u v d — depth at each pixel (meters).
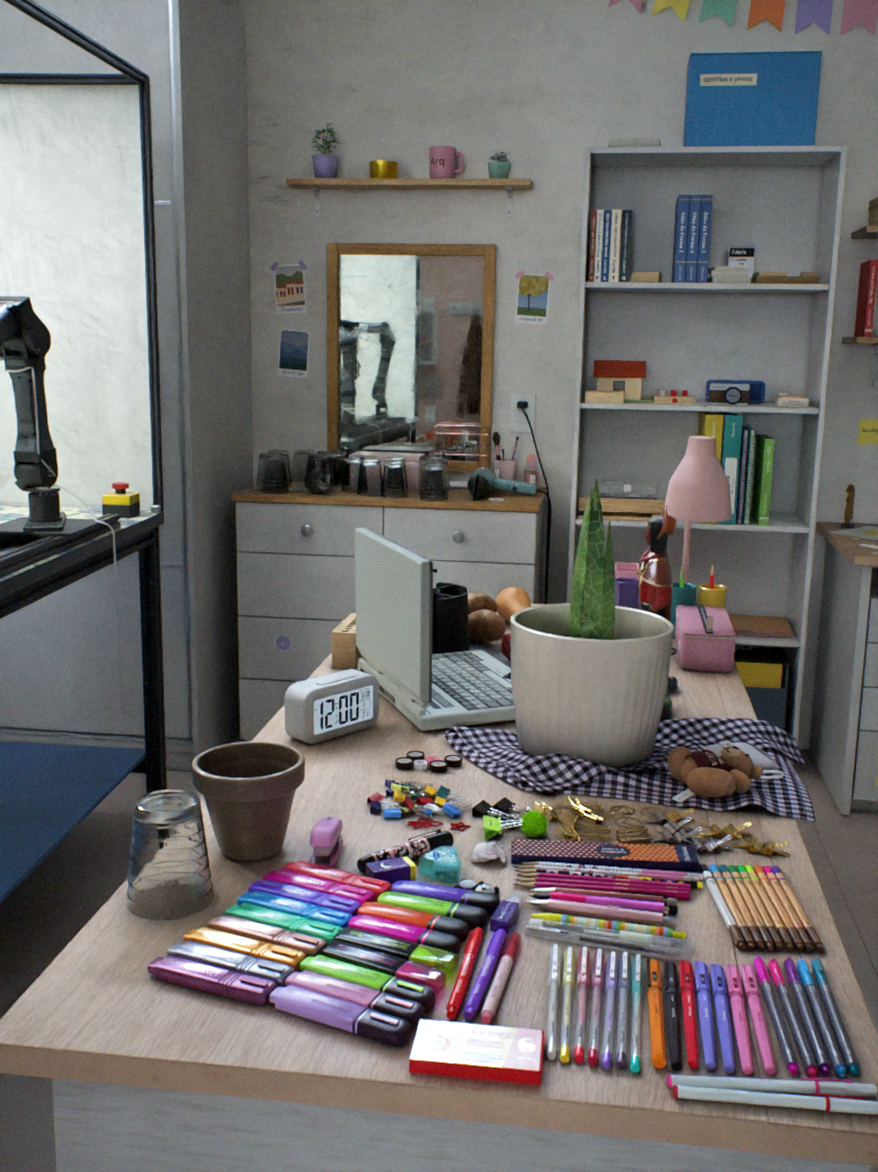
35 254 2.822
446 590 2.040
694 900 1.144
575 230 3.596
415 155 3.618
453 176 3.546
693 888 1.169
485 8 3.509
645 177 3.520
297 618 3.503
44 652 3.523
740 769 1.408
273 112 3.651
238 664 3.819
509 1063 0.864
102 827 3.113
